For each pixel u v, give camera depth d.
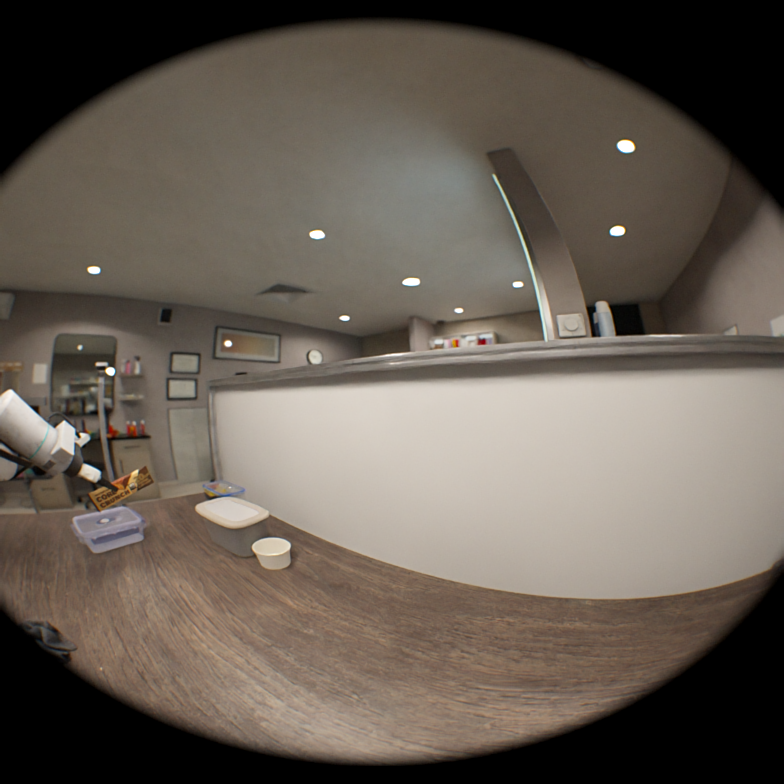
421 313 3.695
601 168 0.612
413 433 0.511
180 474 2.592
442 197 1.192
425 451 0.496
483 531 0.422
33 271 0.853
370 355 5.074
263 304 3.046
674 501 0.231
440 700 0.105
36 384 1.320
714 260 0.730
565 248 0.670
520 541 0.380
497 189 1.048
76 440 0.332
